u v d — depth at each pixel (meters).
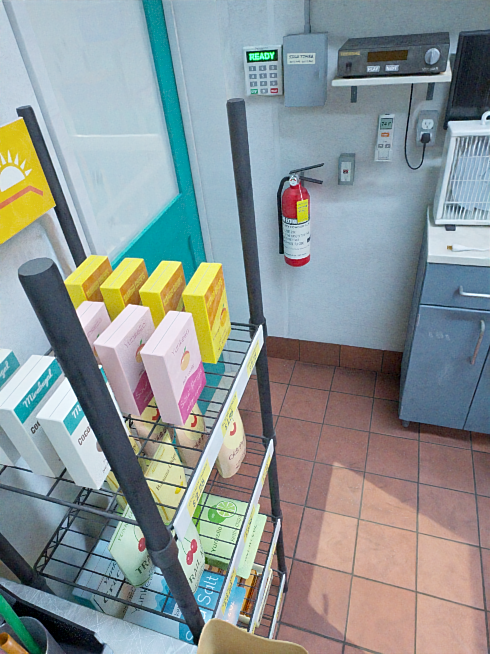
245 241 0.691
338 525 1.679
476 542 1.584
